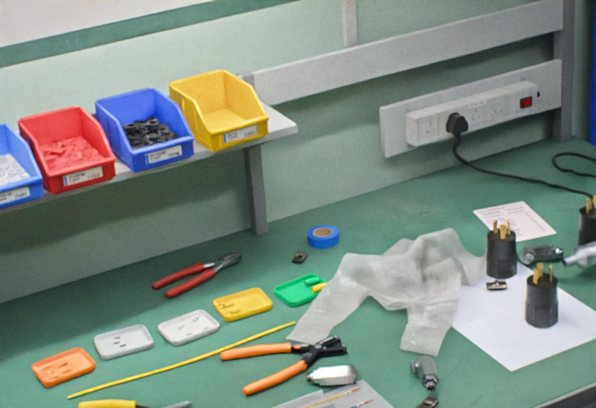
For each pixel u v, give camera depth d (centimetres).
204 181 235.6
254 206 235.5
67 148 206.9
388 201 247.3
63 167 200.5
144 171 205.9
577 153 259.4
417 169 258.4
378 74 238.2
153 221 233.4
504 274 216.6
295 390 192.2
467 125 245.1
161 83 224.3
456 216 239.7
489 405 185.5
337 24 237.2
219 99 222.2
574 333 200.9
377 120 249.3
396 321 207.8
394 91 248.8
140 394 194.0
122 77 220.4
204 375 197.5
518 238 230.1
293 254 230.6
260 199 235.5
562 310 207.2
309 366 197.3
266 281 222.5
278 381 193.3
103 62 217.7
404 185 253.1
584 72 270.6
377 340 203.1
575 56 267.8
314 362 198.3
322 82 233.0
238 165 237.8
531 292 201.0
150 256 235.7
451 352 198.6
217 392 193.1
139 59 220.7
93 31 214.9
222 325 210.4
